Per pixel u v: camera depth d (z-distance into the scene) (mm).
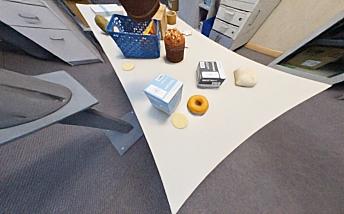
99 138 992
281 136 1024
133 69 493
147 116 343
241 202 768
